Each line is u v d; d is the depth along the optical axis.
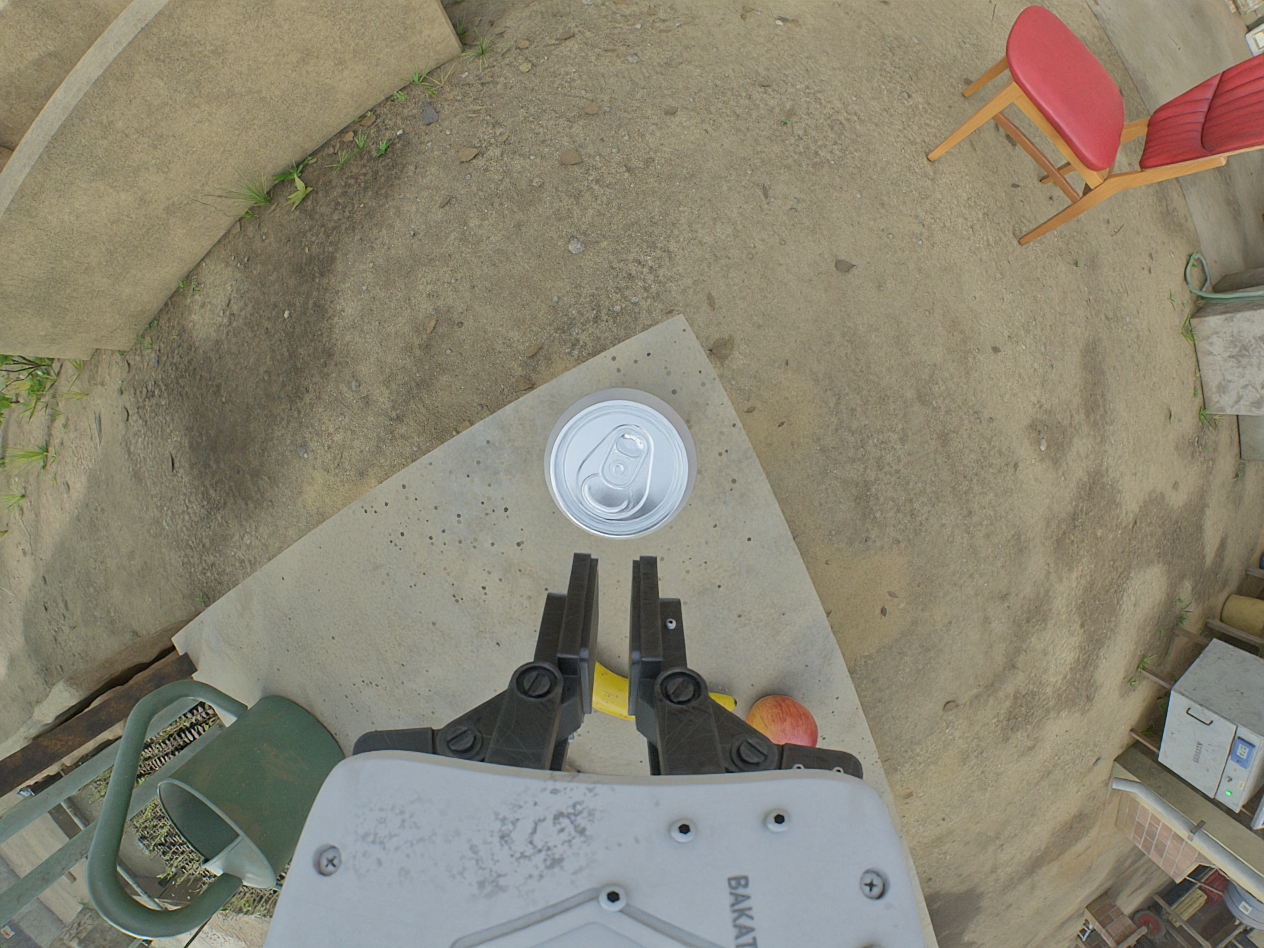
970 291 1.096
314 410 1.112
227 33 0.469
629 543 0.343
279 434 1.118
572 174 1.048
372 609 0.348
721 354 1.108
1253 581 1.311
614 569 0.345
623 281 1.087
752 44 0.988
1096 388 1.132
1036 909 1.647
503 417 0.332
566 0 0.953
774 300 1.096
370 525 0.339
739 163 1.046
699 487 0.338
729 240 1.075
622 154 1.042
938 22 0.948
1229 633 1.164
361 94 0.907
